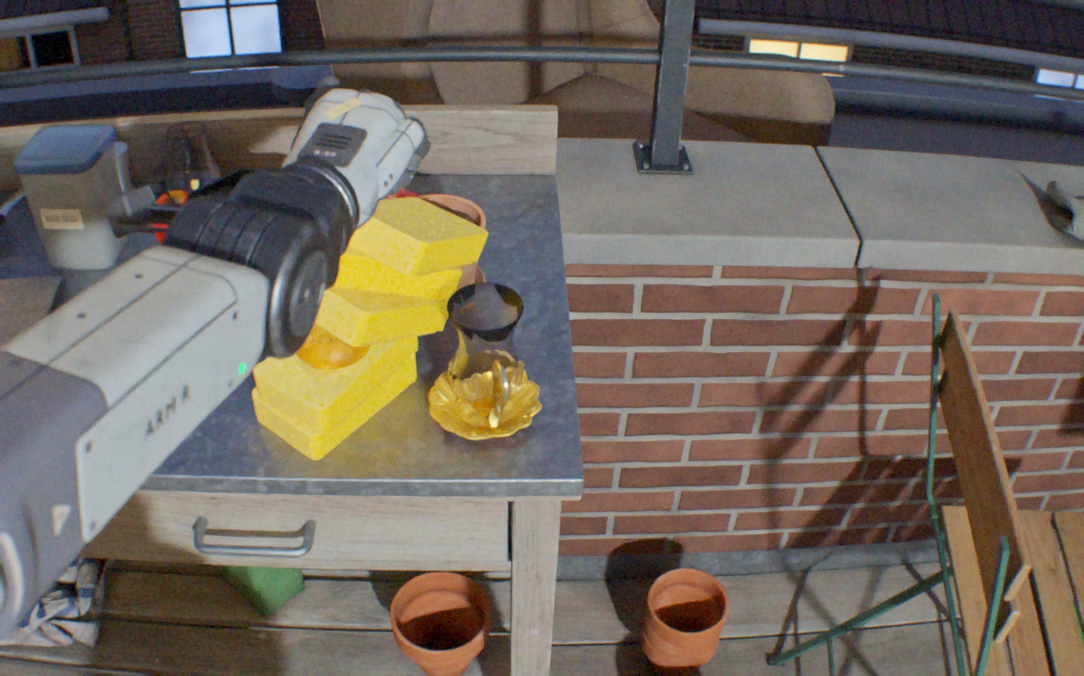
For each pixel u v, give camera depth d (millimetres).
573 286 1408
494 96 2250
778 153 1514
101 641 1350
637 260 1352
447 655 1241
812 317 1458
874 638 1743
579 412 1568
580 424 1585
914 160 1525
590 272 1394
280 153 1207
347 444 888
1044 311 1464
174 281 412
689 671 1641
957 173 1503
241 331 439
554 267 1097
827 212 1390
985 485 1018
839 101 3321
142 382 350
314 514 924
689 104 2301
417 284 879
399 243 825
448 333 1008
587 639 1747
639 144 1493
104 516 337
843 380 1544
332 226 530
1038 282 1425
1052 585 1267
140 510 918
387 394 923
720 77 2204
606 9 2338
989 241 1356
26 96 3192
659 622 1541
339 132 607
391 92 1970
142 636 1365
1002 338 1498
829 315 1457
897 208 1409
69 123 1170
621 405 1561
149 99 3218
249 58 1334
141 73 1333
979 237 1362
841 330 1476
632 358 1499
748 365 1516
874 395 1569
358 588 1459
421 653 1243
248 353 454
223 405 920
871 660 1705
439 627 1375
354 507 918
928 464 1359
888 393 1567
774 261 1359
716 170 1464
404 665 1360
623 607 1802
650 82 2354
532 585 998
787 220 1369
